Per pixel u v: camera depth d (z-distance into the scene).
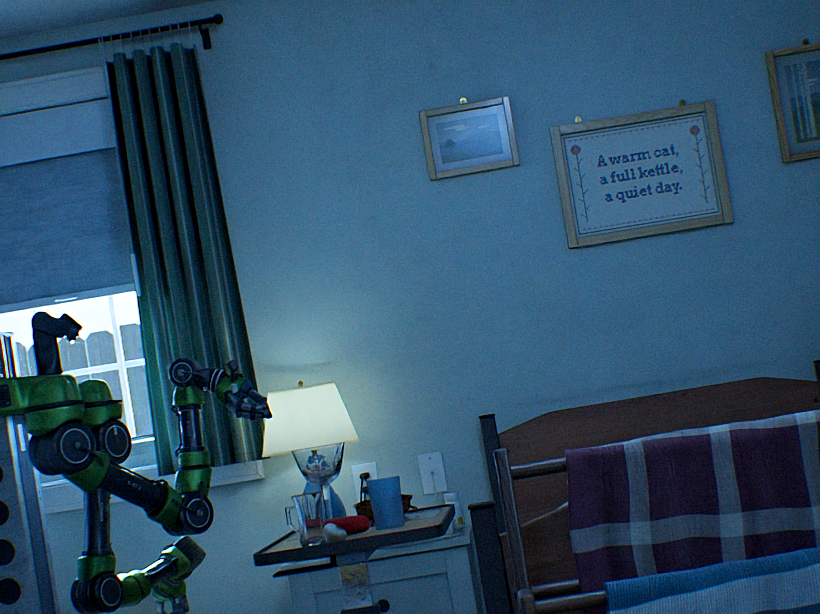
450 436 5.401
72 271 5.509
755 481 2.935
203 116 5.440
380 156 5.451
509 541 2.939
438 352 5.414
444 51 5.455
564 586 3.064
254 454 5.370
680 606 2.820
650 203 5.394
